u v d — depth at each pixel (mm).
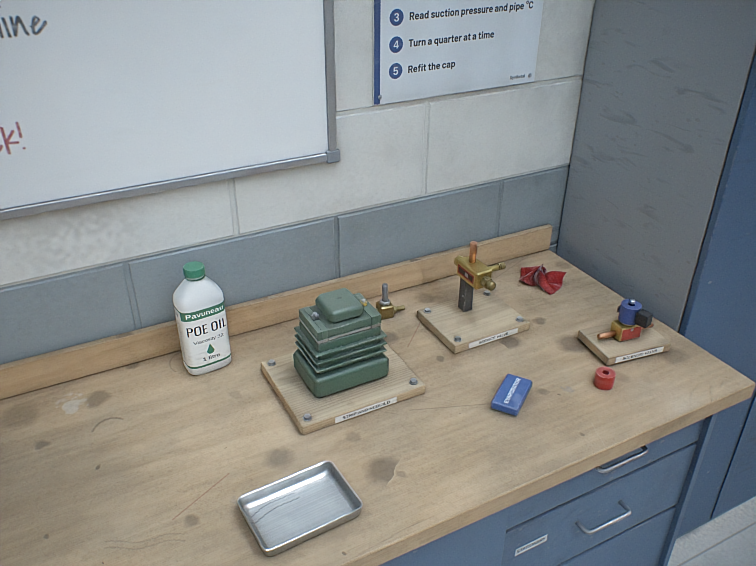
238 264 1485
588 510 1461
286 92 1344
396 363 1424
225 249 1454
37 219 1248
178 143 1291
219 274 1474
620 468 1443
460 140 1612
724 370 1448
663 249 1600
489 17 1493
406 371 1402
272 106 1344
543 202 1833
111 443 1254
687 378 1425
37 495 1150
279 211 1473
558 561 1503
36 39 1107
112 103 1204
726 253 1533
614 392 1385
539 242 1866
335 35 1353
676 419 1324
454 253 1738
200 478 1184
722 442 1967
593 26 1627
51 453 1231
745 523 2234
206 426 1293
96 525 1099
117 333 1426
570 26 1612
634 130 1593
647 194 1604
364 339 1321
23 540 1073
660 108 1515
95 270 1344
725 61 1354
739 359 1788
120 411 1327
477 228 1763
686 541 2173
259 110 1335
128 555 1052
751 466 2145
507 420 1313
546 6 1555
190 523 1103
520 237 1823
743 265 1589
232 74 1279
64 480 1178
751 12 1285
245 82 1297
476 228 1762
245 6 1235
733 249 1539
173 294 1359
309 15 1297
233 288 1506
